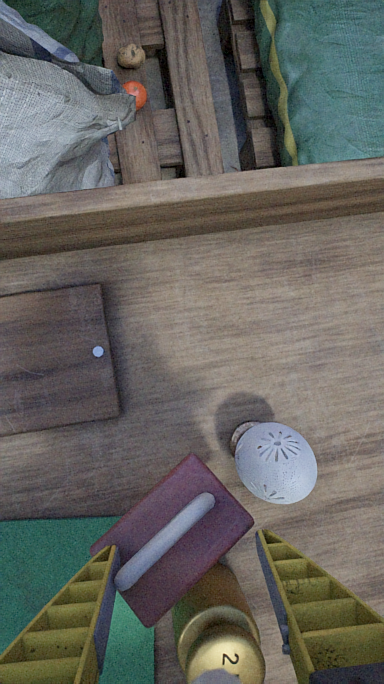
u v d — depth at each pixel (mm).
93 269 373
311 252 395
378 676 124
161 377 378
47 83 394
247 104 1134
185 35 1120
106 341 359
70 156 469
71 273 371
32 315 353
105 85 383
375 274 401
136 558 183
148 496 220
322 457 392
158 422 376
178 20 1119
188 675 280
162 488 221
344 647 143
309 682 128
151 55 1254
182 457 378
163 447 376
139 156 1099
